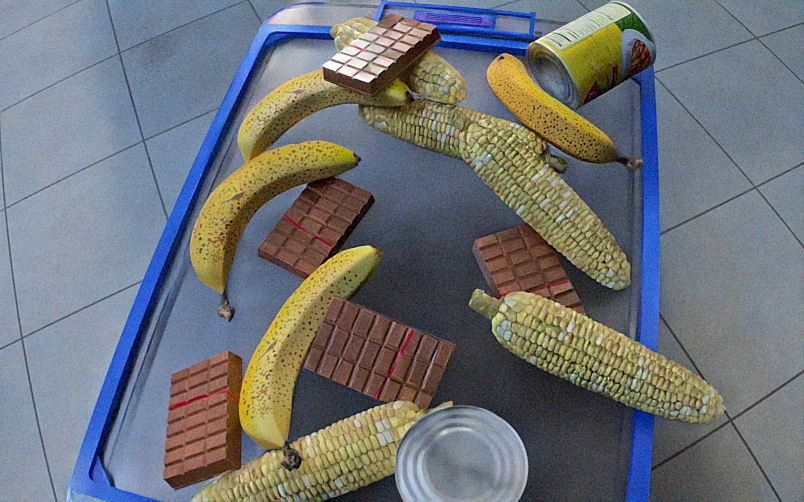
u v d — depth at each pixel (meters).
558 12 1.290
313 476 0.439
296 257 0.564
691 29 1.254
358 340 0.493
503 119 0.586
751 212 1.031
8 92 1.315
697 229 1.021
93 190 1.145
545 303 0.480
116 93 1.266
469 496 0.377
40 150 1.210
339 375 0.491
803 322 0.930
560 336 0.465
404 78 0.603
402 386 0.491
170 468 0.456
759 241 1.003
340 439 0.447
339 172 0.587
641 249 0.557
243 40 1.308
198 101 1.230
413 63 0.583
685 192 1.057
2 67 1.365
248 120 0.619
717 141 1.106
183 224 0.598
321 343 0.493
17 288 1.055
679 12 1.282
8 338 1.009
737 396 0.885
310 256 0.564
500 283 0.536
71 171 1.173
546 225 0.526
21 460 0.906
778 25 1.260
